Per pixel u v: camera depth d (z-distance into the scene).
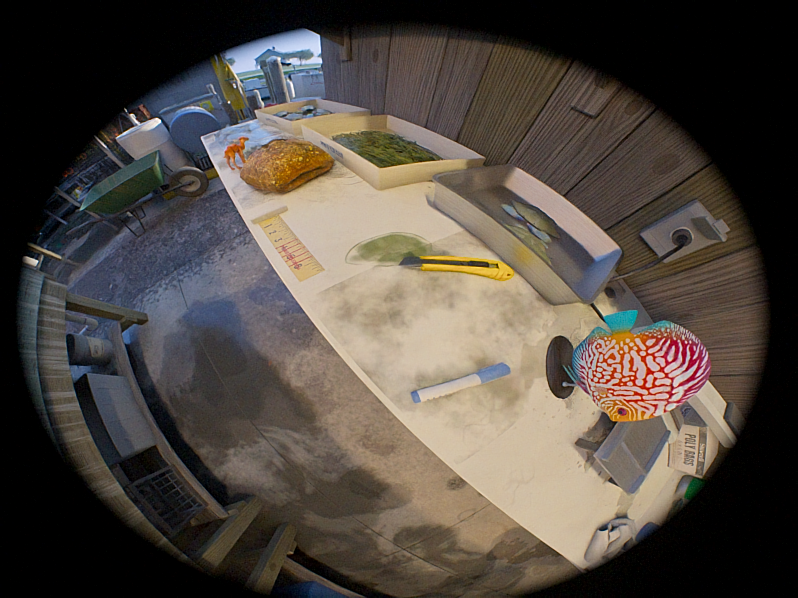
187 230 1.208
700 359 0.079
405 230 0.293
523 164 0.342
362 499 0.785
